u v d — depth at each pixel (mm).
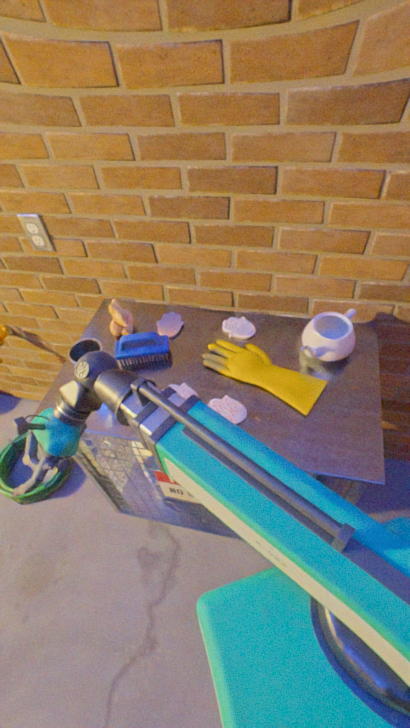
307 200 818
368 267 905
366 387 898
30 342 1499
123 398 565
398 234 827
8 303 1337
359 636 416
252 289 1036
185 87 708
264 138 742
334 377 925
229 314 1100
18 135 856
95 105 769
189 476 475
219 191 846
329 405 875
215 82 689
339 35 617
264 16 618
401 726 434
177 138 781
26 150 878
